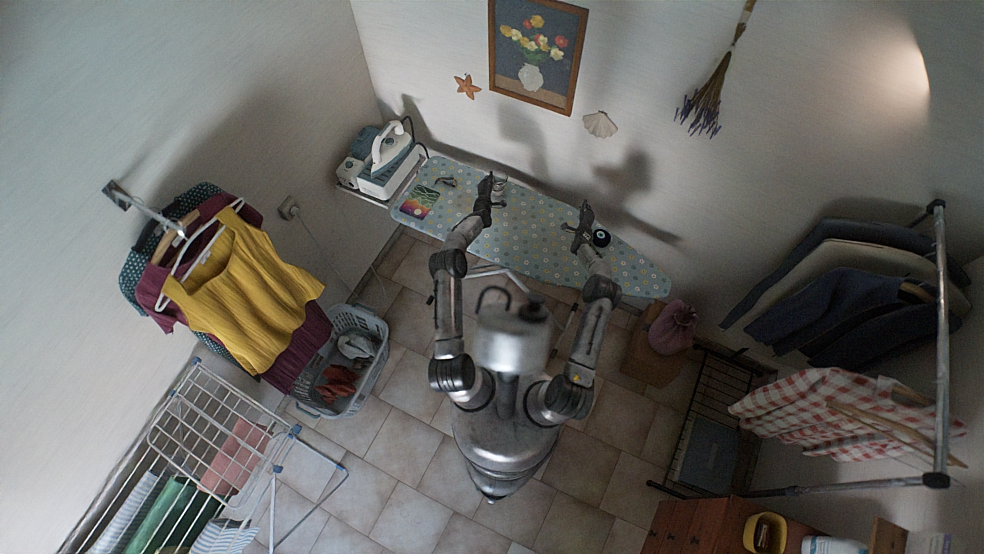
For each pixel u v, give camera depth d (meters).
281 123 1.610
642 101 1.457
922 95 0.982
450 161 2.081
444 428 2.394
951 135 1.017
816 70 1.077
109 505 1.454
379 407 2.446
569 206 1.960
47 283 1.019
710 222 1.768
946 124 1.003
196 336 1.503
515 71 1.590
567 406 1.231
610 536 2.131
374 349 2.515
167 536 1.437
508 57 1.549
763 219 1.611
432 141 2.192
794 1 0.970
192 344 1.613
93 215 1.074
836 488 1.103
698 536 1.525
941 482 0.792
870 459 1.325
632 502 2.204
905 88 0.990
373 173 1.892
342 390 2.376
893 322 1.275
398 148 1.922
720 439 2.151
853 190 1.306
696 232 1.858
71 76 0.895
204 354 1.695
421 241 2.926
